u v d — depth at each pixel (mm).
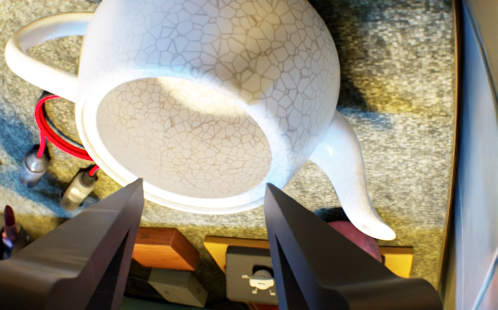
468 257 234
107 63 156
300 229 111
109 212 112
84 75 167
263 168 242
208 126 267
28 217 518
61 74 173
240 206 212
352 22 207
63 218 486
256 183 229
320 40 176
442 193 299
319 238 107
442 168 278
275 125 161
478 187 202
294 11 167
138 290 620
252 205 206
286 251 115
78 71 179
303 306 114
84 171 375
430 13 191
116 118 237
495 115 148
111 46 157
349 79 237
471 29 184
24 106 322
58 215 483
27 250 89
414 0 188
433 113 242
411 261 371
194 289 532
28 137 359
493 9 184
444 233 344
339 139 212
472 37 185
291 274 120
